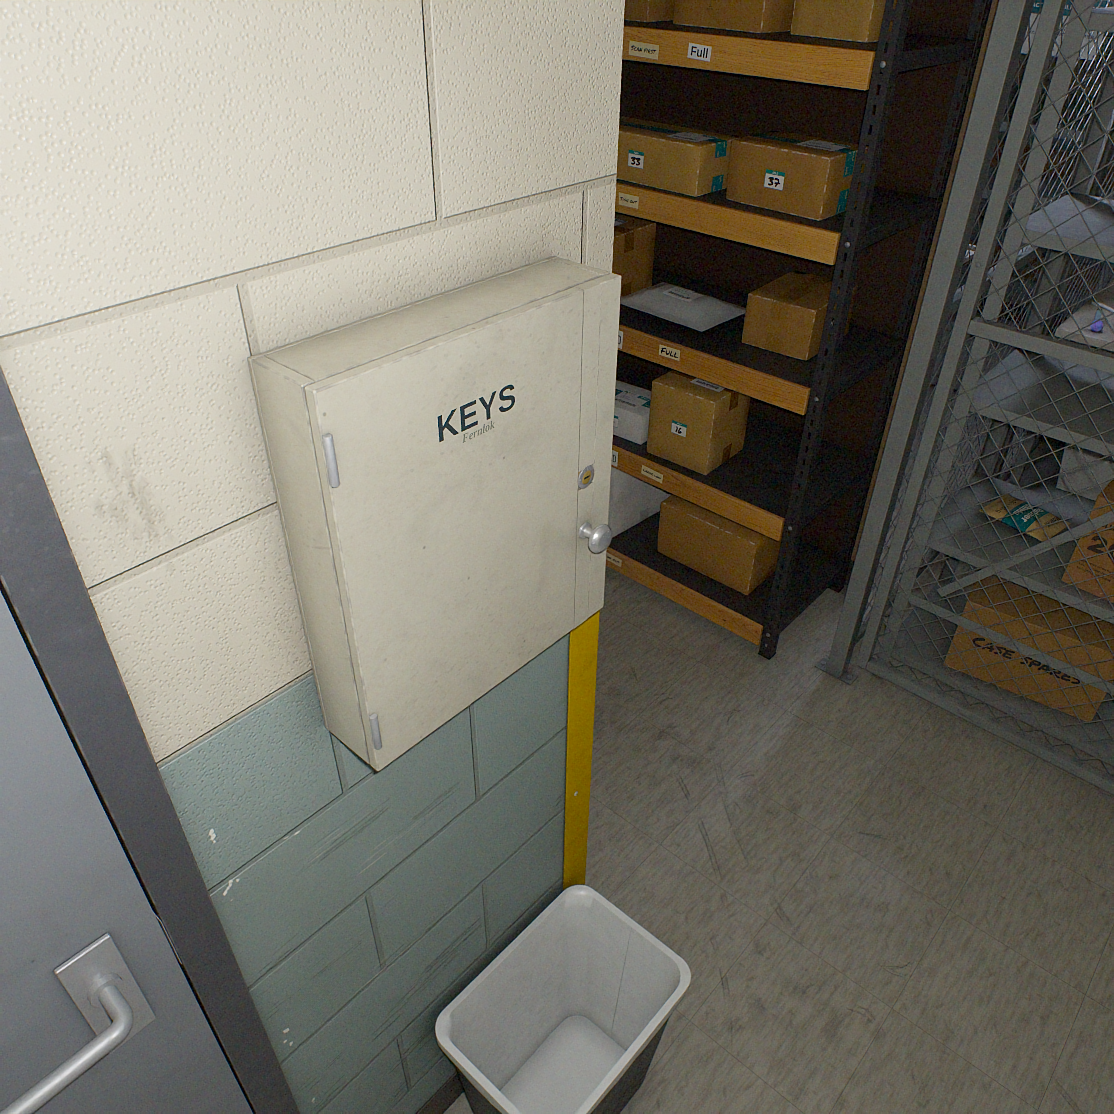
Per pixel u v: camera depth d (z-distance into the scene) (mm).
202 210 606
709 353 2329
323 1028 1181
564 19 779
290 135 631
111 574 667
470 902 1360
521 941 1514
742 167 2083
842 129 2302
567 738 1372
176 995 907
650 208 2226
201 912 883
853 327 2501
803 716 2479
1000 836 2155
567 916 1608
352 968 1174
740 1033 1761
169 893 837
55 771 687
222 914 927
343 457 676
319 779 958
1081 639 2217
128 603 689
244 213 630
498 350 759
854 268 1970
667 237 2822
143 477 655
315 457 675
